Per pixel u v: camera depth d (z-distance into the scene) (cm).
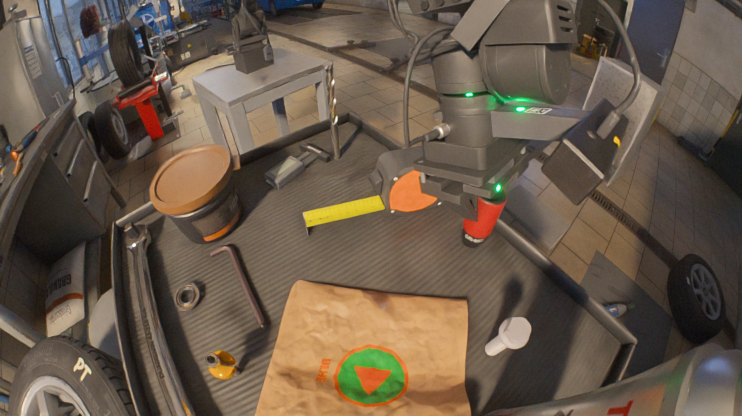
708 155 193.9
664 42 185.8
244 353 21.4
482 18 14.2
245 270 27.7
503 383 19.4
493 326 23.5
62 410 17.7
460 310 23.9
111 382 22.9
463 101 19.9
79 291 72.7
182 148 193.5
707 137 196.0
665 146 221.7
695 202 151.0
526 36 13.0
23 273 59.3
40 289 70.5
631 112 124.6
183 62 371.1
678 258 112.5
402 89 255.0
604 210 146.6
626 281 108.3
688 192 161.2
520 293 25.7
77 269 78.7
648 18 195.9
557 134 15.8
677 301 84.3
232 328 23.0
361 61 316.1
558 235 129.9
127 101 156.5
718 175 190.8
